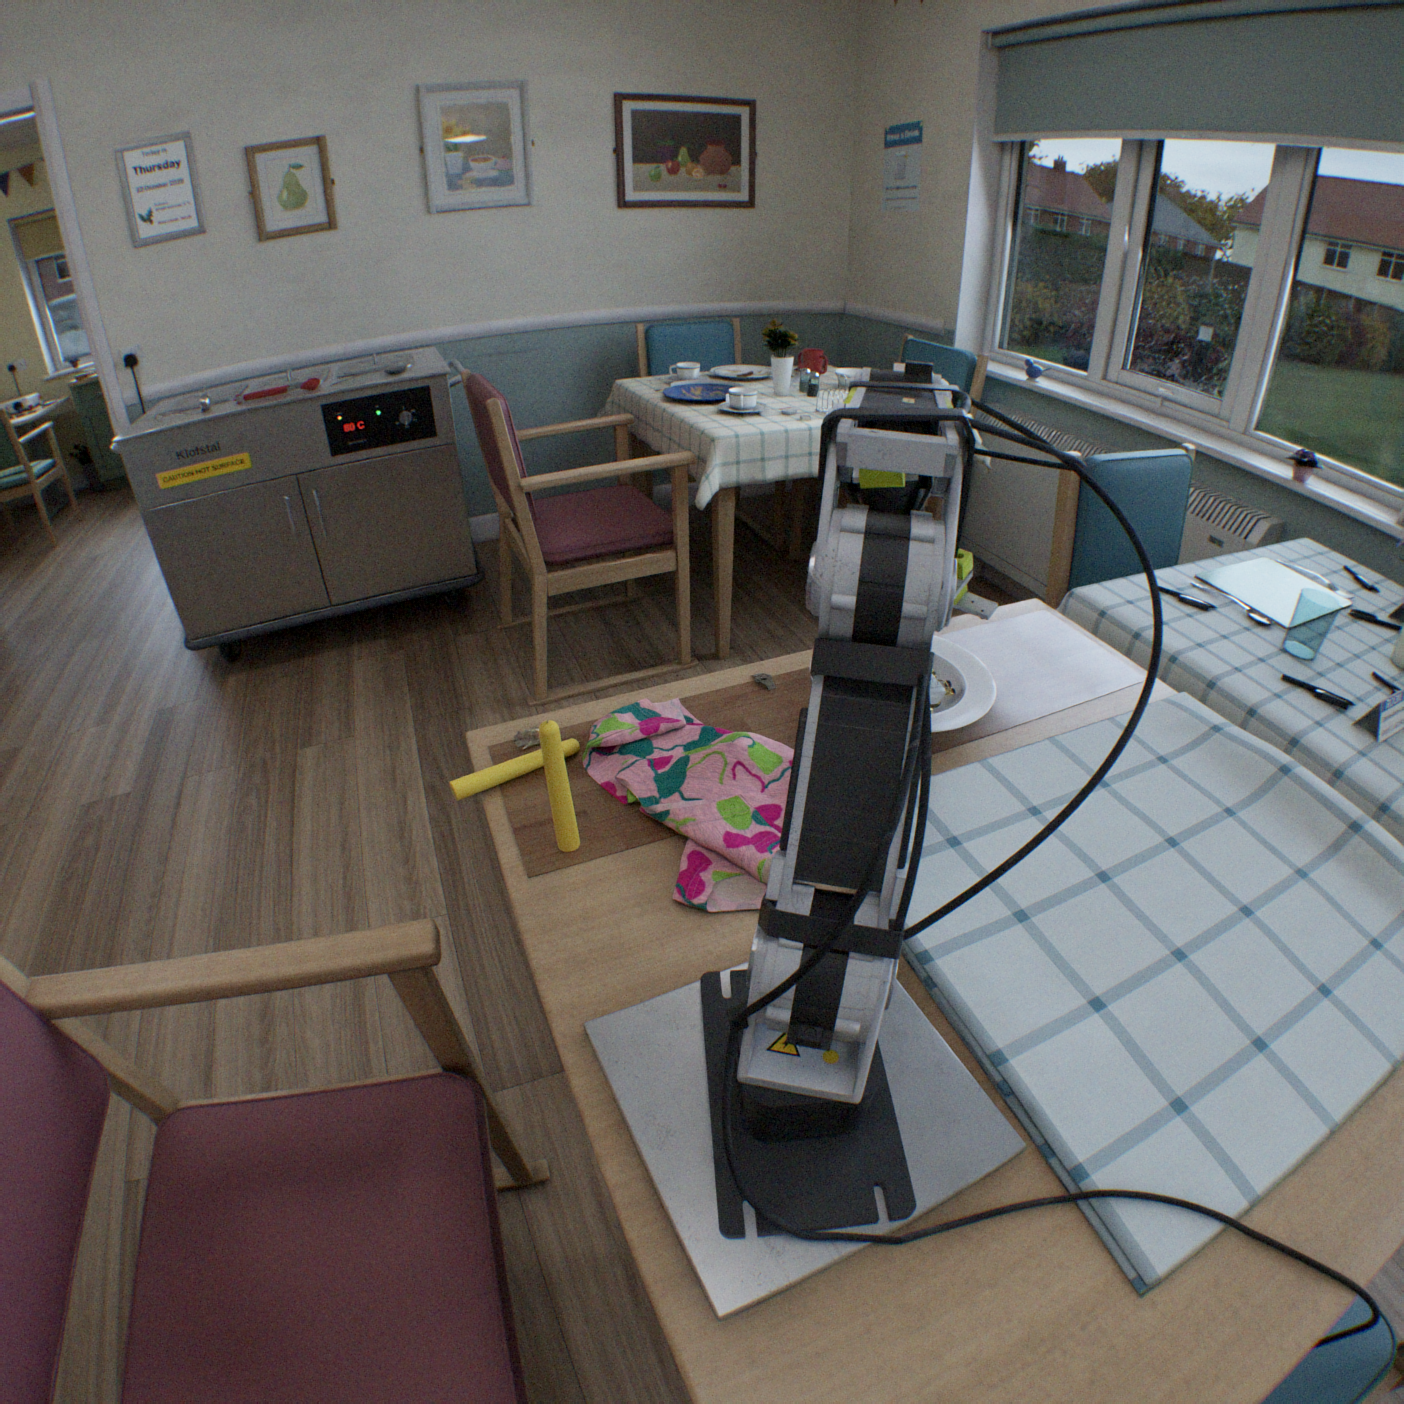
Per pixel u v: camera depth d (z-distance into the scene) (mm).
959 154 2284
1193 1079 478
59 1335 421
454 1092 766
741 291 3022
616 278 2794
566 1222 1017
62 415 4273
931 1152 449
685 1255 408
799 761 424
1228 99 1412
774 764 778
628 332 2946
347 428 2057
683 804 723
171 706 2183
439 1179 675
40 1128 504
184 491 1936
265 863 1636
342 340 2507
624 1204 436
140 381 2247
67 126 1661
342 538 2239
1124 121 1720
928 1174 436
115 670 2382
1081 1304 362
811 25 2416
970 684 880
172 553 2014
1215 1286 355
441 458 2237
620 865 694
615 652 2414
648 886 673
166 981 615
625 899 660
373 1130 713
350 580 2326
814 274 3094
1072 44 1753
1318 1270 347
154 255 2036
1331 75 1155
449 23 1993
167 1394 454
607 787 780
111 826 1711
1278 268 1545
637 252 2762
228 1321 518
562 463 3165
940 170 2398
